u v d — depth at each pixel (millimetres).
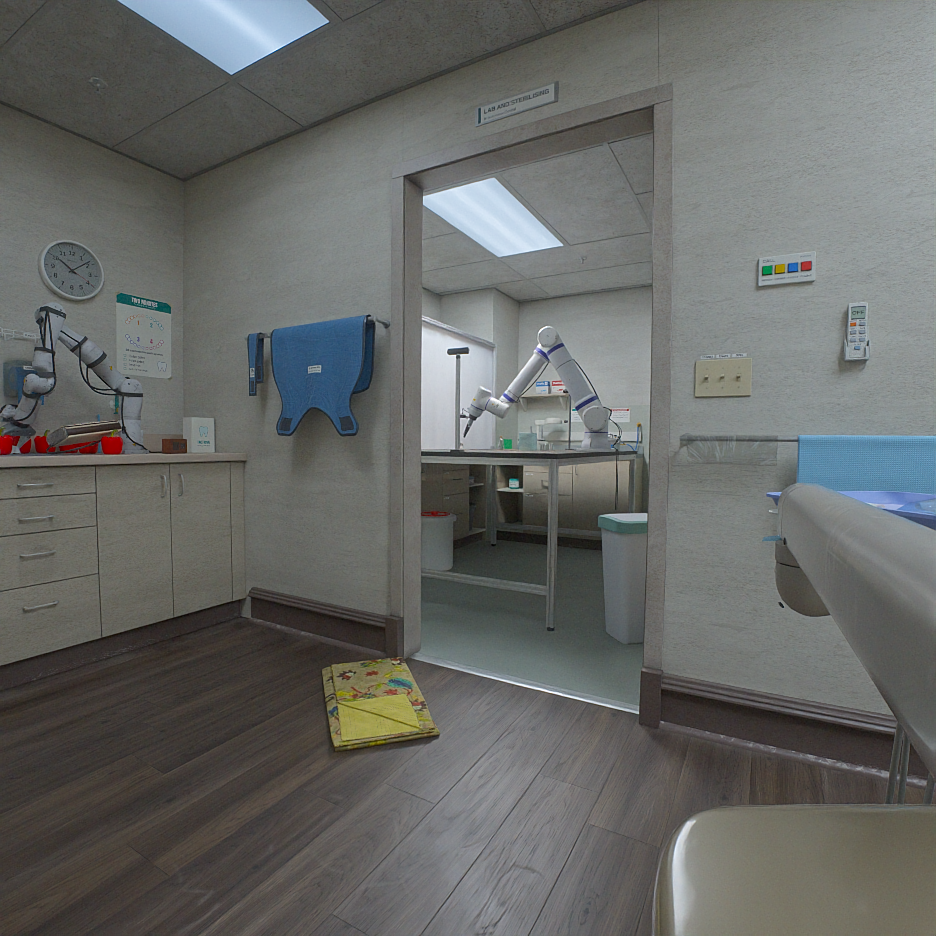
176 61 1970
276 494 2631
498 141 1948
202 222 2856
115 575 2193
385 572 2307
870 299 1425
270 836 1216
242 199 2685
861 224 1426
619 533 2429
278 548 2639
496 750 1595
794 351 1523
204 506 2552
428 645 2439
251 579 2753
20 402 2055
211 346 2847
